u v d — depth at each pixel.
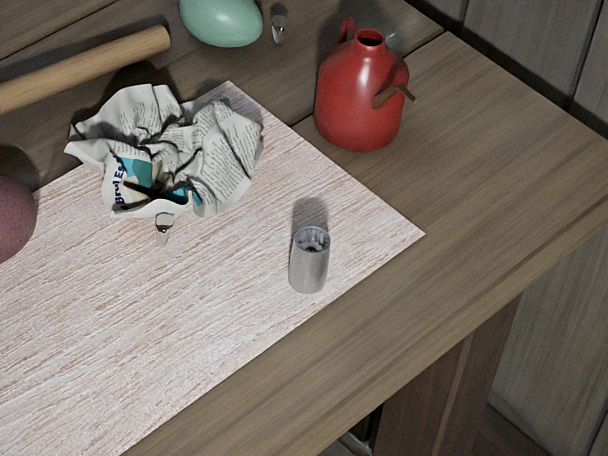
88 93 1.213
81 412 0.991
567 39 1.304
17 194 1.050
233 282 1.083
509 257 1.128
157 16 1.290
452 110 1.239
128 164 1.111
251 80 1.243
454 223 1.148
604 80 1.294
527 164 1.202
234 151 1.152
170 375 1.019
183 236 1.110
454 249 1.129
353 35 1.296
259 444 0.989
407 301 1.088
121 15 1.286
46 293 1.059
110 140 1.107
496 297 1.128
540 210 1.166
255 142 1.147
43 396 0.997
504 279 1.116
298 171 1.169
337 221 1.135
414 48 1.296
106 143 1.102
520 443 1.650
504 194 1.175
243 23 1.232
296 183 1.159
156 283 1.075
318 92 1.182
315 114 1.202
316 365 1.039
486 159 1.201
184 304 1.064
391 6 1.330
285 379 1.028
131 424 0.988
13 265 1.075
